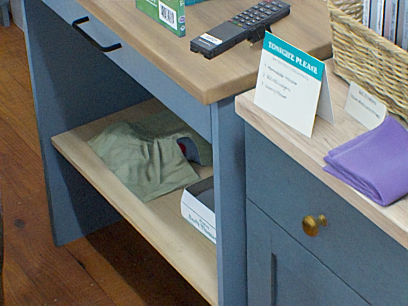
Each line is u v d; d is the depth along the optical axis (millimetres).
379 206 1625
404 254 1635
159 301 2722
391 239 1649
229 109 1933
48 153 2724
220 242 2088
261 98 1820
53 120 2685
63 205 2828
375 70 1784
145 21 2048
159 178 2564
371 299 1752
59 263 2838
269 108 1812
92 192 2861
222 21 2040
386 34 1824
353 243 1739
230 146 1977
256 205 1961
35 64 2581
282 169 1839
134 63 2125
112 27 2075
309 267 1879
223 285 2145
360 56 1804
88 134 2709
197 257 2358
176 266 2349
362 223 1698
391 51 1726
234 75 1902
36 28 2537
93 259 2846
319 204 1782
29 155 3192
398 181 1628
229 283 2151
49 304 2726
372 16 1828
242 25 1988
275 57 1776
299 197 1825
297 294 1963
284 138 1769
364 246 1716
